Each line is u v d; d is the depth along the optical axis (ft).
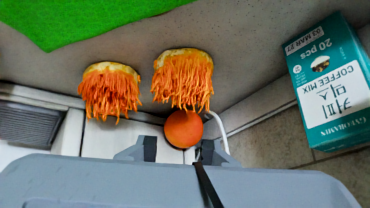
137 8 0.873
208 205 0.409
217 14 0.977
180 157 1.703
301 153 1.219
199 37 1.090
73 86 1.383
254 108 1.512
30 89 1.339
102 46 1.106
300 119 1.266
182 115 1.576
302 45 1.063
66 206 0.392
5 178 0.421
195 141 1.595
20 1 0.801
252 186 0.457
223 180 0.468
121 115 1.593
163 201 0.410
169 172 0.478
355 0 0.929
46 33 0.946
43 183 0.422
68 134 1.359
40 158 0.481
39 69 1.225
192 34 1.072
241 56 1.222
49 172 0.448
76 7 0.853
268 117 1.431
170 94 1.159
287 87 1.339
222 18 0.997
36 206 0.385
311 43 1.030
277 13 0.982
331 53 0.949
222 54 1.202
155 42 1.104
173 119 1.575
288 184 0.468
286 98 1.329
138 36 1.065
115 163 0.489
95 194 0.411
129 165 0.487
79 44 1.085
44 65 1.199
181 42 1.113
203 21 1.007
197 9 0.950
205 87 1.199
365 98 0.814
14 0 0.796
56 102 1.398
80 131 1.404
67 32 0.947
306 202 0.427
